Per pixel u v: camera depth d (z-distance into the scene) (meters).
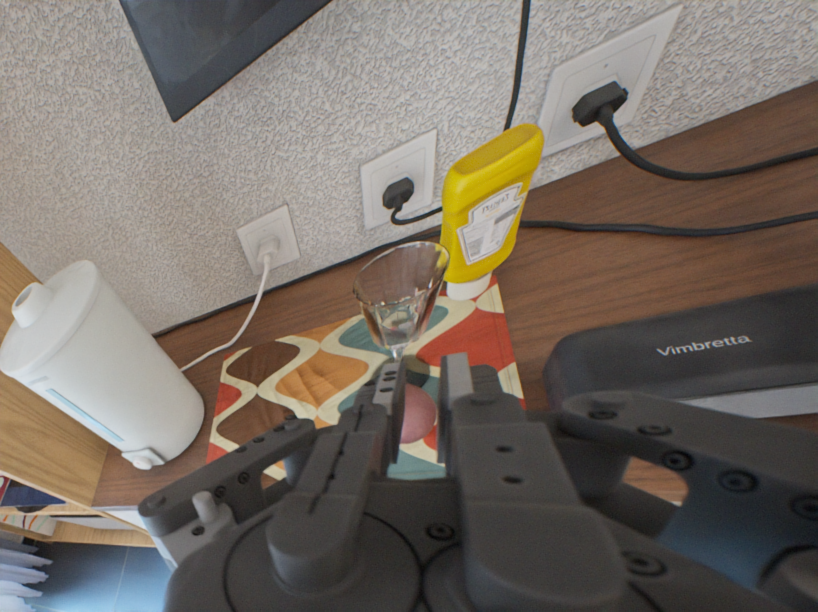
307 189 0.455
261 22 0.290
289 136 0.408
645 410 0.058
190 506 0.084
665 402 0.058
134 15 0.297
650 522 0.060
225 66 0.317
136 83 0.386
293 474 0.101
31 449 0.596
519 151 0.280
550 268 0.368
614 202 0.361
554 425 0.069
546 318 0.350
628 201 0.354
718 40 0.304
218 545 0.066
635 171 0.363
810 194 0.284
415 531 0.054
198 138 0.423
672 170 0.320
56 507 0.827
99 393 0.403
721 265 0.296
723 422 0.051
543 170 0.402
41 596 1.371
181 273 0.600
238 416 0.514
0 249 0.563
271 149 0.422
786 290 0.229
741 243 0.295
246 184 0.461
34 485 0.603
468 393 0.083
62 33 0.359
